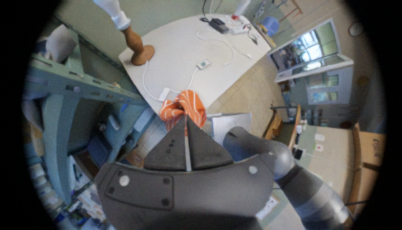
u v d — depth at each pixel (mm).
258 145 284
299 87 1333
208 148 59
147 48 211
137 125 686
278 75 1713
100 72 143
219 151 56
